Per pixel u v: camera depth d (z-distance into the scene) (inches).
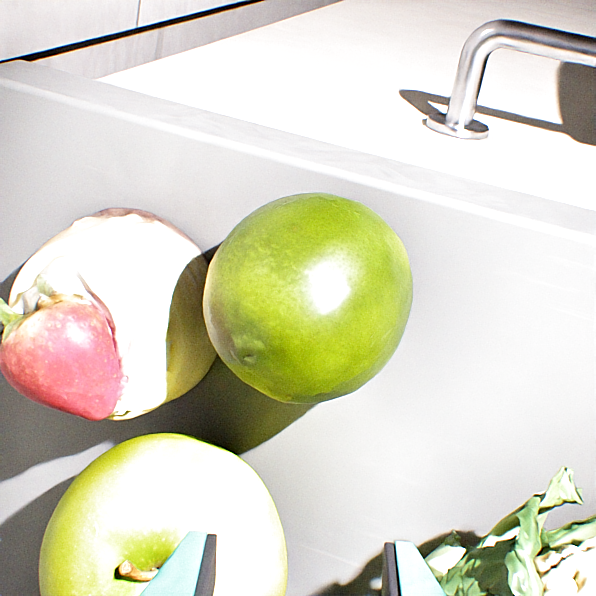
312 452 19.71
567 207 18.40
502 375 18.30
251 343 16.17
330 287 15.85
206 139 18.63
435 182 18.43
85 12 22.64
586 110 25.45
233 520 17.53
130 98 19.75
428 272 18.16
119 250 18.03
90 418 18.08
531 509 14.89
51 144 19.46
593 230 17.55
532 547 14.51
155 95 20.53
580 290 17.54
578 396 18.04
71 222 19.79
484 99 24.80
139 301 17.85
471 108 21.68
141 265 17.99
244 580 17.36
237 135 18.90
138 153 19.04
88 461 21.13
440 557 15.89
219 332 16.58
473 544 19.32
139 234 18.43
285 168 18.36
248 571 17.43
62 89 19.49
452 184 18.49
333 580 20.33
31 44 21.17
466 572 15.18
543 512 17.00
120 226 18.58
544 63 29.63
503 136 22.19
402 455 19.23
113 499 17.33
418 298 18.34
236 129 19.20
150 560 17.50
